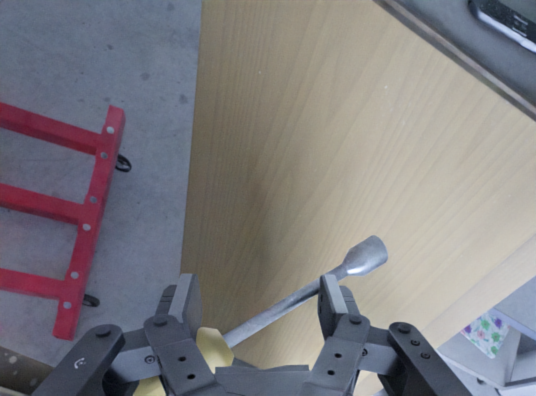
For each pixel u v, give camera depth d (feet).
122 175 4.488
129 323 4.246
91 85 4.548
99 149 4.030
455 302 3.035
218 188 2.597
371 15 1.657
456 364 4.979
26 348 3.895
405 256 2.674
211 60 1.958
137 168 4.557
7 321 3.882
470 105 1.833
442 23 1.826
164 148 4.702
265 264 3.098
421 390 0.402
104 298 4.206
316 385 0.336
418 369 0.403
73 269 3.769
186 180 4.724
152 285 4.391
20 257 4.014
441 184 2.184
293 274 3.113
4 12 4.377
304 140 2.175
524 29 1.935
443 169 2.111
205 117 2.210
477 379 5.543
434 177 2.161
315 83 1.922
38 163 4.222
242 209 2.695
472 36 1.878
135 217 4.455
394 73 1.804
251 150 2.307
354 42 1.747
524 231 2.290
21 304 3.946
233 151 2.342
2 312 3.882
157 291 4.398
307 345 3.921
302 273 3.077
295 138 2.178
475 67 1.785
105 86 4.599
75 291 3.736
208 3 1.771
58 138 3.958
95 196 3.939
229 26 1.821
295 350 4.058
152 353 0.429
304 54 1.833
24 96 4.294
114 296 4.242
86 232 3.860
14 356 0.965
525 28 1.933
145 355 0.426
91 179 3.962
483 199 2.193
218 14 1.794
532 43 1.943
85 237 3.852
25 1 4.470
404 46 1.714
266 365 4.489
